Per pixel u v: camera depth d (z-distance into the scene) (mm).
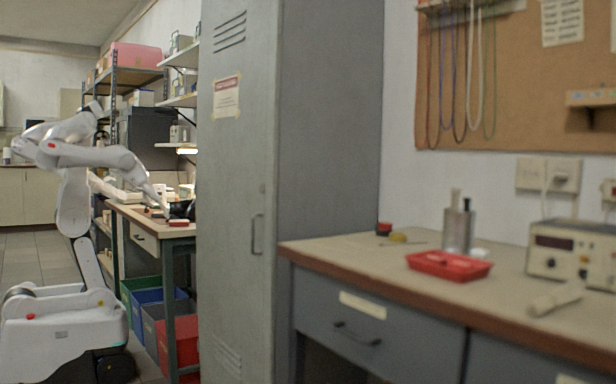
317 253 975
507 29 1078
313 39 1264
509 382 589
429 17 1280
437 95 1280
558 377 529
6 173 4886
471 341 666
